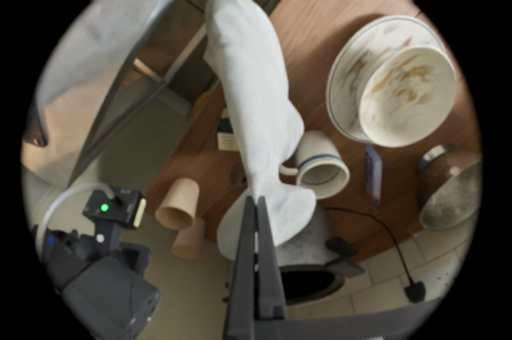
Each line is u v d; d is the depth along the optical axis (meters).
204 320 0.589
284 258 0.357
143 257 0.249
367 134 0.282
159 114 1.044
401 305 0.423
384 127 0.313
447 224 0.383
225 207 0.513
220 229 0.155
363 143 0.378
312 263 0.346
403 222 0.519
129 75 1.156
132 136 0.843
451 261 0.379
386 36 0.247
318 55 0.282
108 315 0.132
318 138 0.336
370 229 0.568
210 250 0.763
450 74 0.221
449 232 0.416
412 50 0.235
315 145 0.321
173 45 1.052
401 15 0.222
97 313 0.130
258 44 0.189
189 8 0.935
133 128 0.872
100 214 0.232
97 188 0.198
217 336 0.581
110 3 0.221
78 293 0.134
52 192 0.515
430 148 0.378
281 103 0.203
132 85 1.009
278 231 0.128
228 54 0.159
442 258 0.402
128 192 0.255
